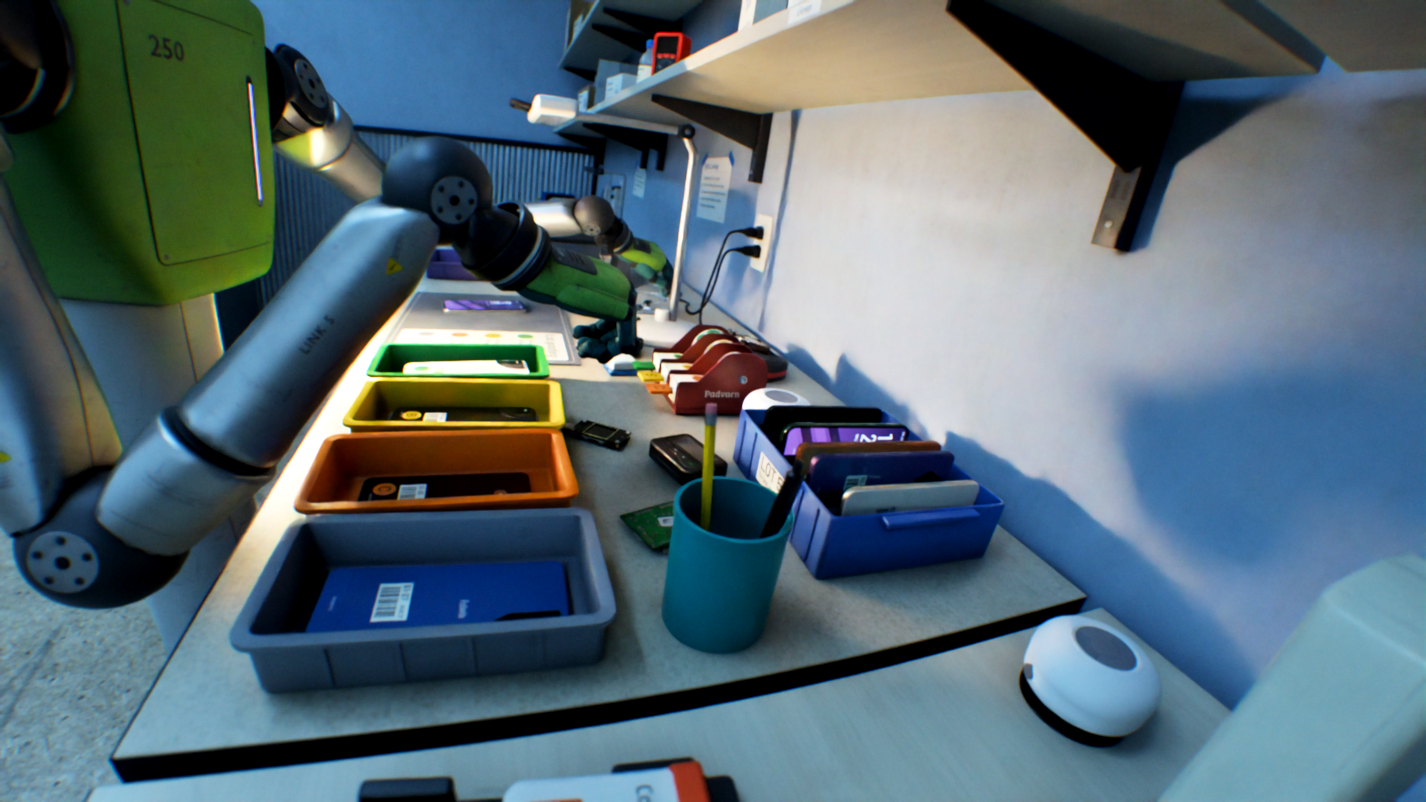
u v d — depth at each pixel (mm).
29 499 272
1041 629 366
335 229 329
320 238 2791
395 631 285
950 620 430
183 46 411
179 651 288
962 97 637
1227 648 384
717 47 644
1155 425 443
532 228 397
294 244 2754
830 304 932
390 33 2523
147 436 300
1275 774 164
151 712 252
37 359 279
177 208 437
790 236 1054
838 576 463
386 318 359
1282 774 162
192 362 530
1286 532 351
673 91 967
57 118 339
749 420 590
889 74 584
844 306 894
